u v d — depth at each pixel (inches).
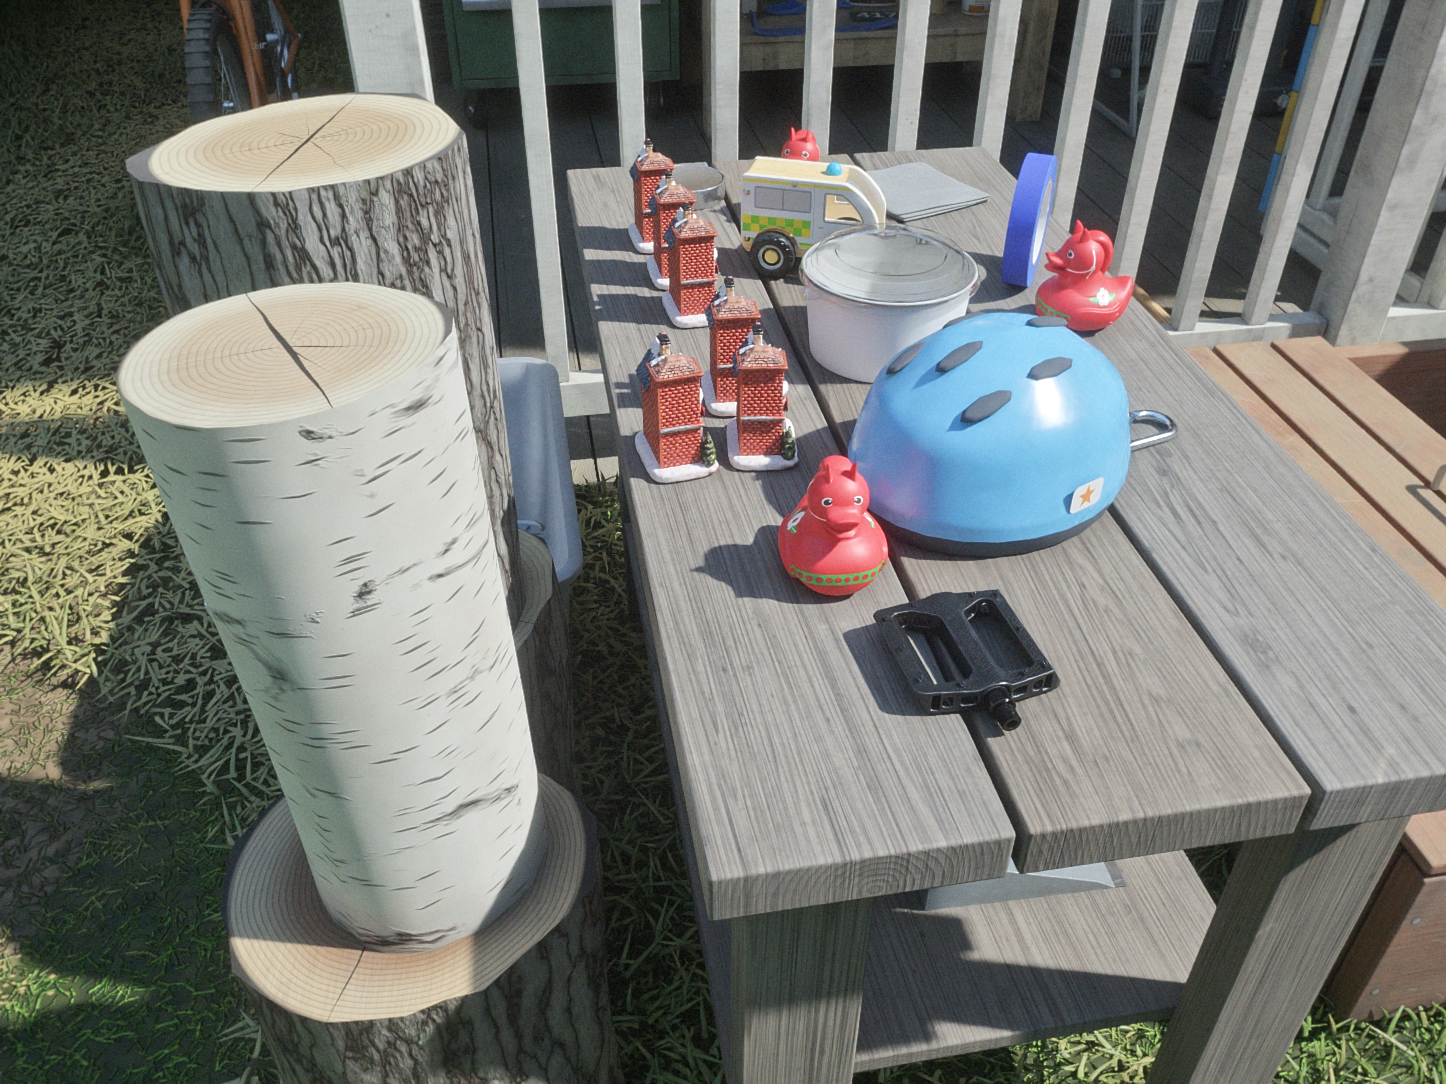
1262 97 129.89
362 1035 29.59
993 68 65.44
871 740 27.80
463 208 31.88
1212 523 34.64
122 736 59.32
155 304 93.71
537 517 71.06
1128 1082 44.13
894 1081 45.66
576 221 51.74
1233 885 35.03
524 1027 32.16
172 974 48.97
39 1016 47.45
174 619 66.26
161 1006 47.84
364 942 30.60
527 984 31.31
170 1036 46.84
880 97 136.06
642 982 48.88
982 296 46.19
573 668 61.31
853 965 31.45
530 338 89.74
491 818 29.29
